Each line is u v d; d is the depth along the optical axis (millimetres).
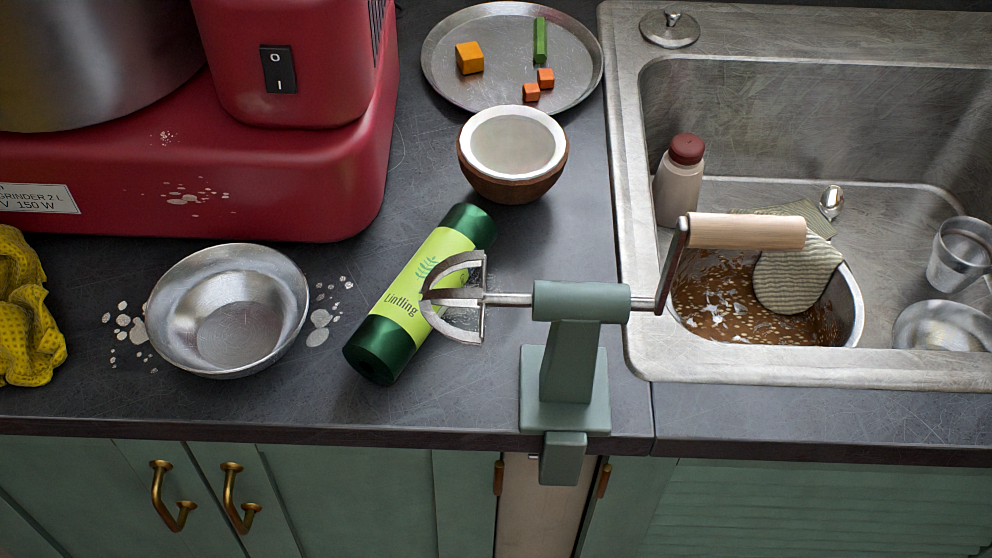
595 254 774
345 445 689
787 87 971
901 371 704
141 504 878
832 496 809
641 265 765
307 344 710
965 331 916
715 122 1010
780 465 754
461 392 686
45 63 618
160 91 686
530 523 925
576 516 907
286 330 707
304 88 645
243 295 730
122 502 875
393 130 864
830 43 962
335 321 724
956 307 910
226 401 676
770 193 1058
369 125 701
